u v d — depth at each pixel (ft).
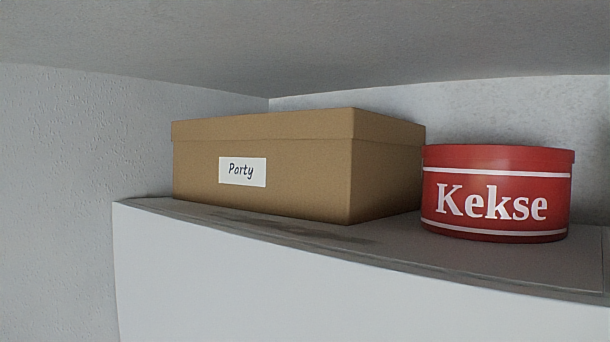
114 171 1.807
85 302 1.687
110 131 1.778
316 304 0.944
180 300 1.366
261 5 0.968
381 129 1.453
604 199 1.363
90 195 1.712
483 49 1.248
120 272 1.738
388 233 1.201
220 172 1.708
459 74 1.648
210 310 1.240
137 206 1.642
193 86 2.142
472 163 1.094
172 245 1.389
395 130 1.552
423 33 1.142
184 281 1.341
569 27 0.929
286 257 1.008
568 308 0.580
